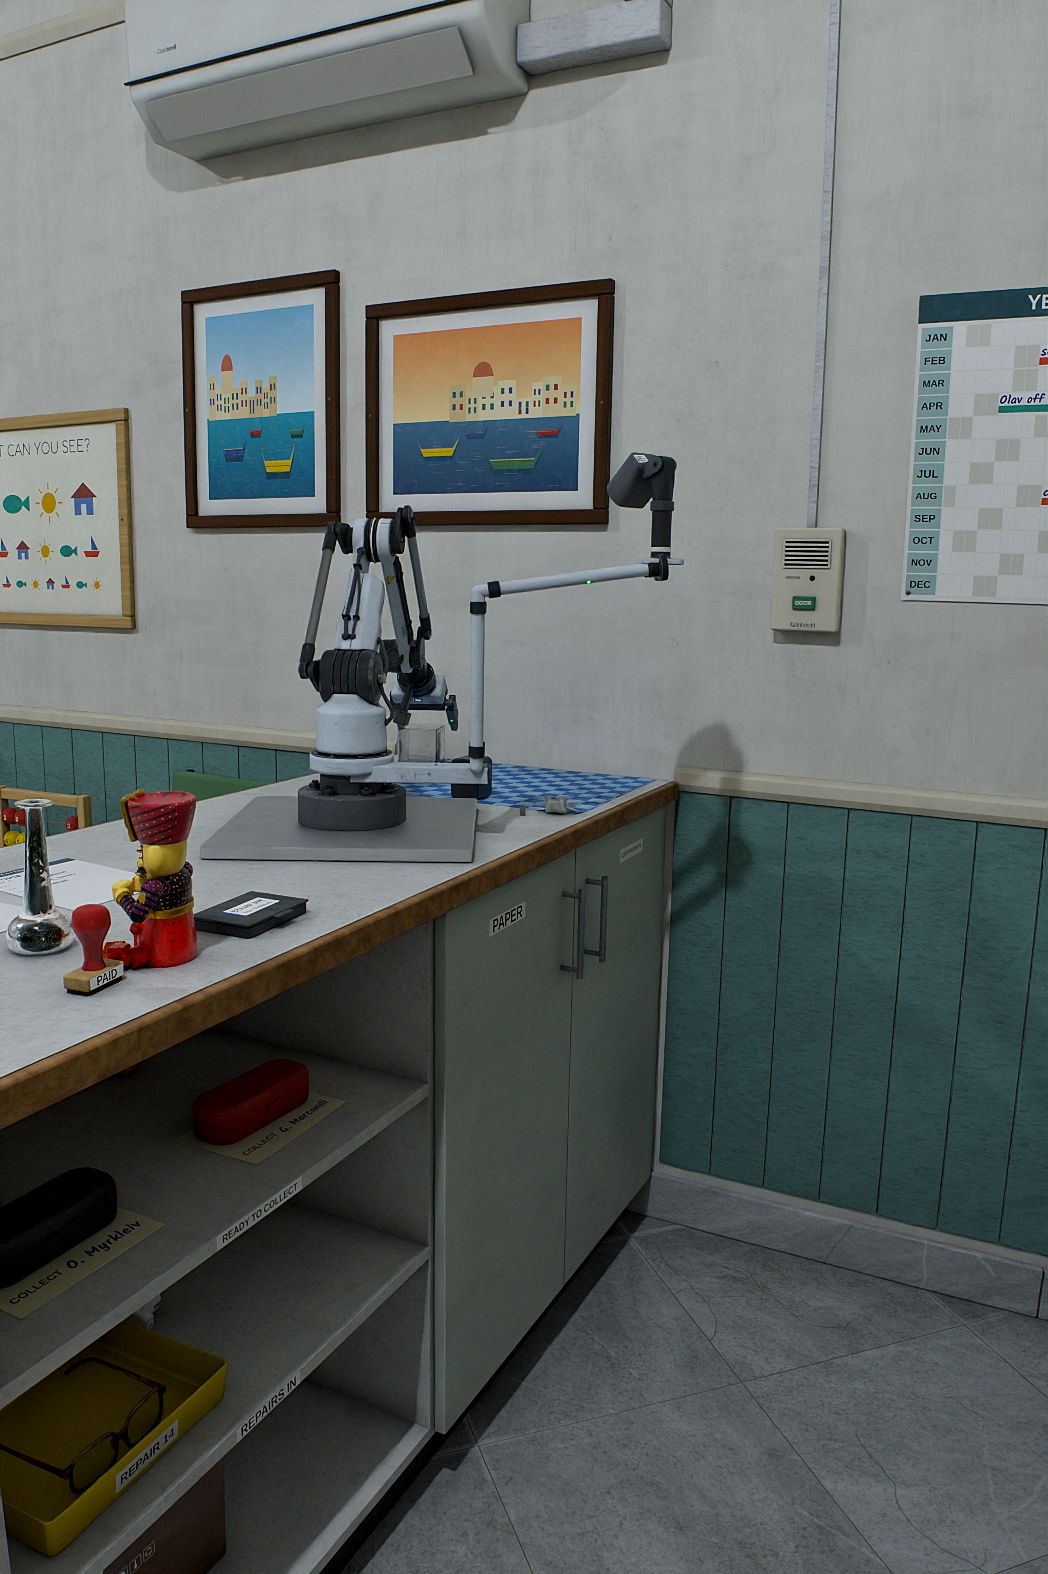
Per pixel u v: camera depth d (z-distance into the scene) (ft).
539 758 7.572
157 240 8.353
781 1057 7.098
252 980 3.545
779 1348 6.332
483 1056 5.192
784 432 6.525
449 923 4.787
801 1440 5.625
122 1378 4.108
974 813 6.316
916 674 6.403
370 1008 4.970
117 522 8.914
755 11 6.219
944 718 6.371
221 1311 4.538
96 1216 3.665
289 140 7.684
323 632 8.207
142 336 8.554
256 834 5.153
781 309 6.423
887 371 6.219
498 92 6.870
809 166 6.228
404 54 6.607
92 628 9.249
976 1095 6.583
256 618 8.464
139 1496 3.577
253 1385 4.115
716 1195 7.417
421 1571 4.819
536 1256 5.978
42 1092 2.835
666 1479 5.366
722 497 6.748
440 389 7.450
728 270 6.522
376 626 5.443
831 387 6.368
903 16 5.886
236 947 3.777
